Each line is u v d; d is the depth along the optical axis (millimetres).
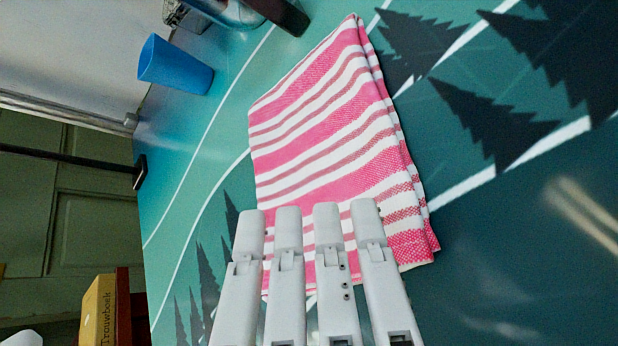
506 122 192
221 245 403
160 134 663
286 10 332
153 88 767
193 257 452
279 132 340
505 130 192
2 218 928
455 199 205
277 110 348
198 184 486
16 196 992
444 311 197
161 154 635
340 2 325
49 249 948
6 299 809
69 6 634
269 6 323
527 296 169
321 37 337
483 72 208
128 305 703
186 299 442
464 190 202
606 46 166
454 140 213
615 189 153
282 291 125
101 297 686
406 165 224
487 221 189
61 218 1043
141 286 1032
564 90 175
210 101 512
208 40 569
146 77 466
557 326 158
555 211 167
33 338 131
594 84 166
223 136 456
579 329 153
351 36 272
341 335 108
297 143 314
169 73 469
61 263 949
